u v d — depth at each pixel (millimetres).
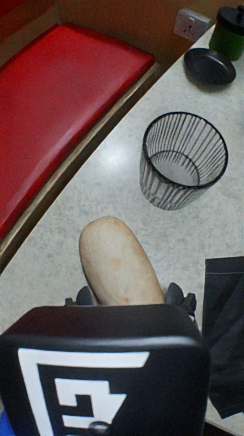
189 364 51
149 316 64
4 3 518
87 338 53
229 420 260
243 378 258
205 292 302
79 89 694
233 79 362
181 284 305
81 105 679
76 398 52
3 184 615
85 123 669
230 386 262
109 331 56
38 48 735
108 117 731
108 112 735
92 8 701
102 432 52
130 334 54
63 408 53
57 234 313
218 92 377
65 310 71
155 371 52
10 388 53
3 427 57
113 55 732
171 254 313
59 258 306
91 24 778
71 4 719
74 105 678
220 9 323
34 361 53
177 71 383
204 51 381
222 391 266
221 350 283
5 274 298
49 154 638
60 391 53
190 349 51
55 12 773
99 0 654
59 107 675
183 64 389
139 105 362
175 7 555
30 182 621
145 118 356
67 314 68
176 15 580
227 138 356
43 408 53
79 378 52
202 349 51
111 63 722
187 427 51
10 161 629
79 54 730
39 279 299
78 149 702
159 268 309
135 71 721
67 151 660
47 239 311
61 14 789
